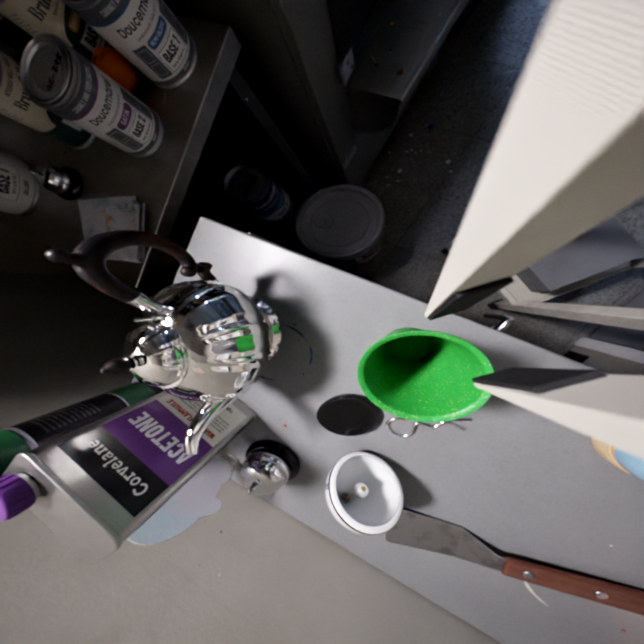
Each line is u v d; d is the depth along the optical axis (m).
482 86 0.877
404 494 0.283
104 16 0.285
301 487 0.322
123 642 0.197
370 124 0.648
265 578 0.268
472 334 0.230
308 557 0.302
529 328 0.984
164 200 0.431
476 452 0.251
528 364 0.223
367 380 0.164
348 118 0.636
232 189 0.747
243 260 0.280
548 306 0.639
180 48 0.342
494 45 0.847
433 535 0.278
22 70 0.309
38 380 0.397
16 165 0.476
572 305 0.574
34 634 0.186
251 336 0.201
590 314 0.497
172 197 0.434
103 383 0.441
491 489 0.254
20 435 0.207
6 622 0.186
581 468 0.228
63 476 0.166
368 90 0.539
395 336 0.148
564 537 0.244
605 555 0.237
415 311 0.240
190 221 1.027
